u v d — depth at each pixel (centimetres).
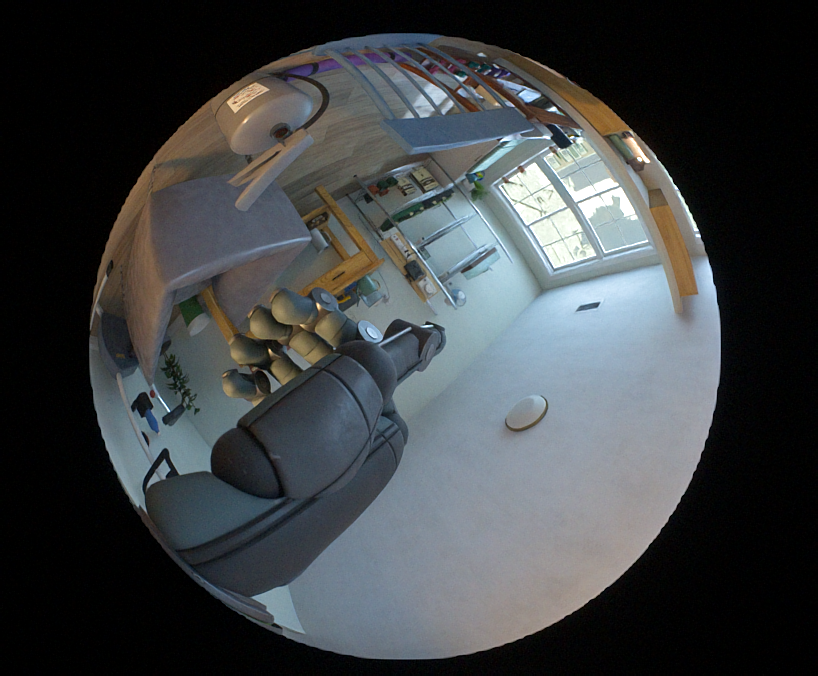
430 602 77.4
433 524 132.1
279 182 152.9
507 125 44.8
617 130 57.8
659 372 99.3
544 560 69.6
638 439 84.2
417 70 76.9
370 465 9.0
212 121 46.2
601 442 104.2
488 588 71.7
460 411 229.7
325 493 6.9
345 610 85.0
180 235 49.9
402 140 35.2
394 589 95.0
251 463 5.8
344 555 138.8
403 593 89.9
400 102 128.7
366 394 9.0
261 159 38.3
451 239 301.0
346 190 246.3
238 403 219.1
